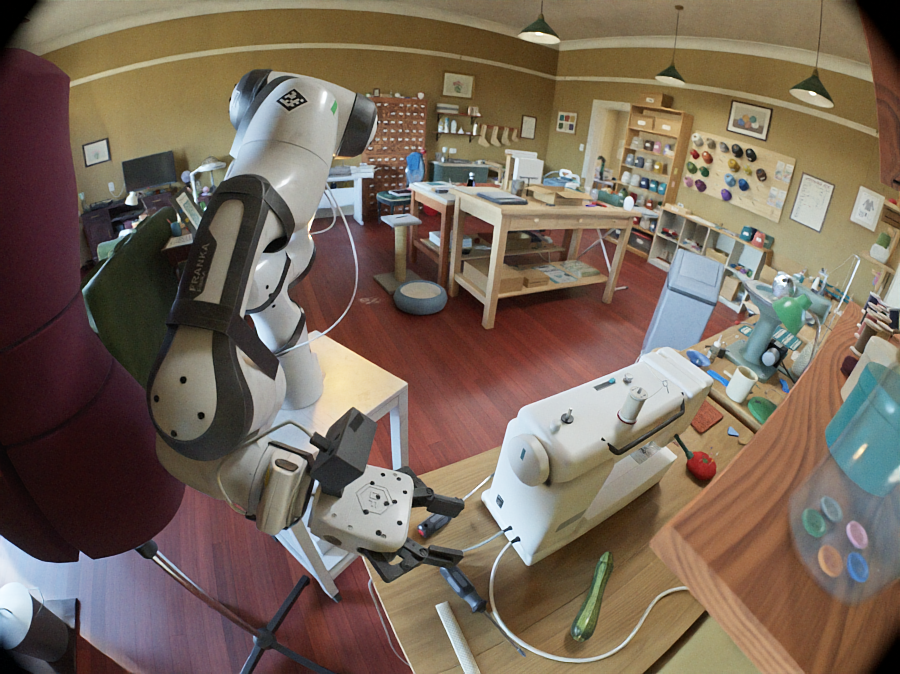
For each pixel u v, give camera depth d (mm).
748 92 2752
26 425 210
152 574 976
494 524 641
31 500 232
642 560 568
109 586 867
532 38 2344
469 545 602
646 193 4561
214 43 3019
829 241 2490
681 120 3453
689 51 3164
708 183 3657
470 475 736
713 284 1962
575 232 3357
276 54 3484
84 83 2370
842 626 71
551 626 475
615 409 503
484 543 579
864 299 2240
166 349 242
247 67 3413
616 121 6400
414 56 4271
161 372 236
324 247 3950
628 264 4292
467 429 1837
